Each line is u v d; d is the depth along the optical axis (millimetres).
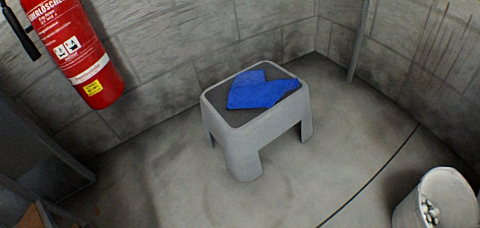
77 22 359
